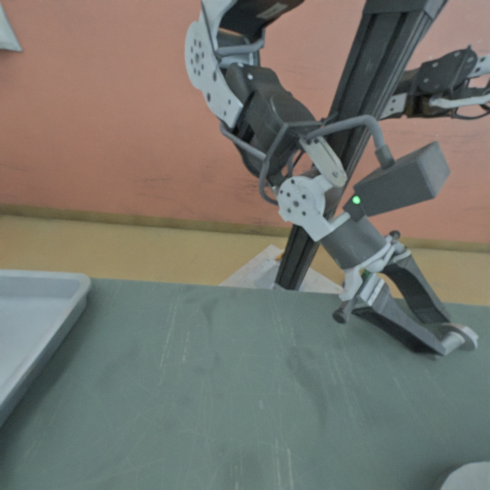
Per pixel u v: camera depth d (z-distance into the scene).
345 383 0.193
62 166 1.277
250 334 0.218
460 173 1.282
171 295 0.245
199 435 0.158
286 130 0.207
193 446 0.154
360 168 1.260
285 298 0.257
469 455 0.169
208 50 0.238
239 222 1.541
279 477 0.148
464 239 1.625
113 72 0.979
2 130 1.159
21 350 0.189
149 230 1.545
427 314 0.235
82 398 0.169
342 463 0.156
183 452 0.151
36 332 0.201
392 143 1.167
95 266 1.250
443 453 0.168
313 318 0.239
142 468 0.145
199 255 1.400
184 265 1.321
